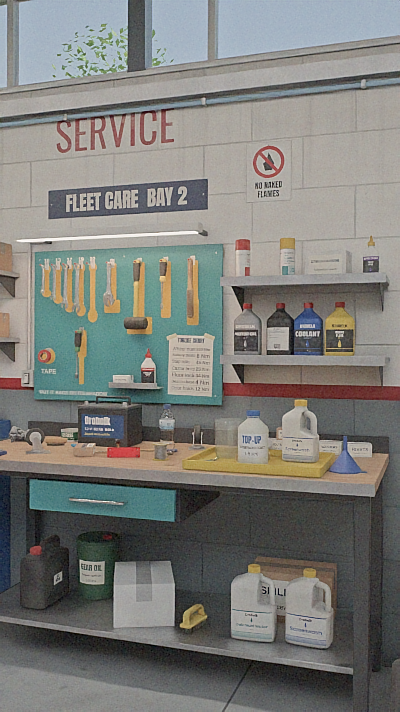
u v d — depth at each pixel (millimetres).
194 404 3231
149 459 2763
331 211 3022
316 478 2382
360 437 2971
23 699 2676
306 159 3055
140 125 3304
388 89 2941
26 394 3516
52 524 3476
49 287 3434
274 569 2891
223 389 3186
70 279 3396
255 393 3138
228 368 3177
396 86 2931
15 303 3532
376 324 2966
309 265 2879
